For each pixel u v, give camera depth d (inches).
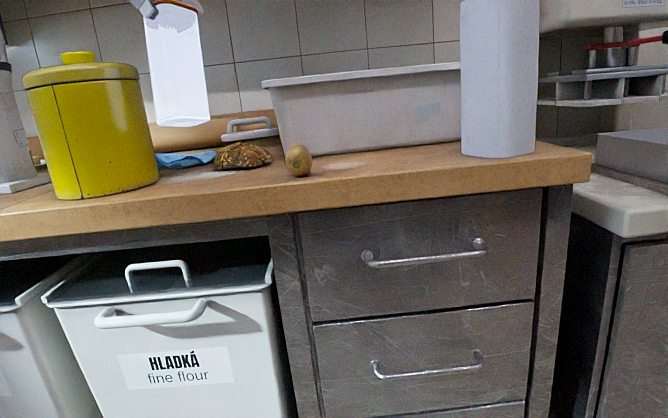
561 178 21.90
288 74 46.03
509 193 23.13
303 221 23.21
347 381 26.84
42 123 21.63
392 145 29.55
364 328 25.58
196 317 23.08
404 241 23.82
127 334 25.44
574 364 30.55
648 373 27.56
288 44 45.03
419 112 28.74
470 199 23.16
